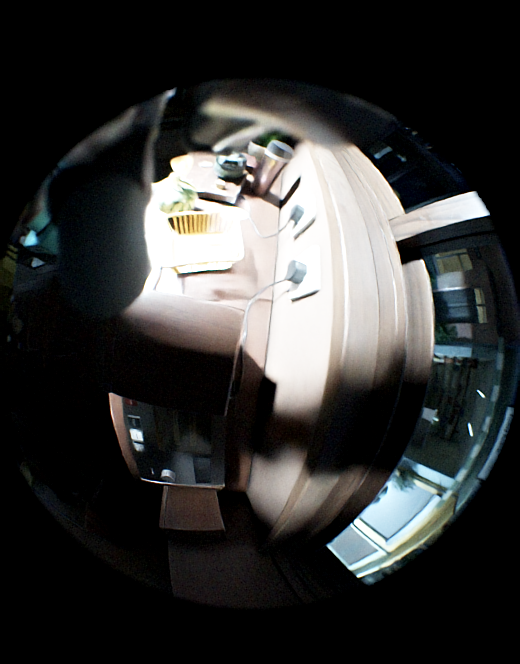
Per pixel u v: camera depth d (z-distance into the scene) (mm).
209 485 273
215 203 320
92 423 721
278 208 382
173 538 117
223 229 335
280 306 354
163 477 219
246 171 302
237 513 318
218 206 323
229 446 366
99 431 747
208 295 336
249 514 319
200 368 145
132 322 120
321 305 217
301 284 256
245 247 357
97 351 773
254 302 371
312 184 215
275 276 399
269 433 329
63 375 608
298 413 240
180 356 138
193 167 273
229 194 296
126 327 118
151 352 129
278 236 399
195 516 178
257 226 363
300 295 262
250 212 347
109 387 112
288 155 178
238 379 367
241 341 366
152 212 264
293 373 274
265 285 378
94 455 679
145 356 127
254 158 298
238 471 378
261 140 226
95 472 399
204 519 175
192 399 143
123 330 117
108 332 111
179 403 139
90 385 741
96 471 414
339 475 155
